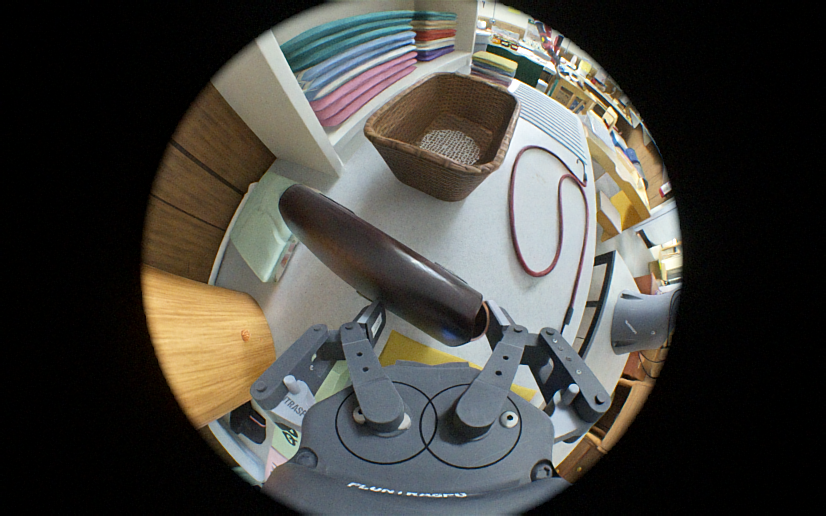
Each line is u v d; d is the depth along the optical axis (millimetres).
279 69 66
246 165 247
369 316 104
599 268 899
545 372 63
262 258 216
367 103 235
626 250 894
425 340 217
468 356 209
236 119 152
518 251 225
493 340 94
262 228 226
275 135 197
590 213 238
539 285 221
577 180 245
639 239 892
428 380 55
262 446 166
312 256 248
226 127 142
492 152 191
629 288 303
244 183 267
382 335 221
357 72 164
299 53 74
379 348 218
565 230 234
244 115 145
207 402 58
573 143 278
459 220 246
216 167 174
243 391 128
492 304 111
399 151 161
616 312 285
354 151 280
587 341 317
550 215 241
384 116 183
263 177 252
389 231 248
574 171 259
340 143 223
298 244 254
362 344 68
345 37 93
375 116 170
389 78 229
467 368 60
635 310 212
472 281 229
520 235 237
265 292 242
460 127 278
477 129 276
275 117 144
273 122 157
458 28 220
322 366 80
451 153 262
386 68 196
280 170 295
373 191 263
